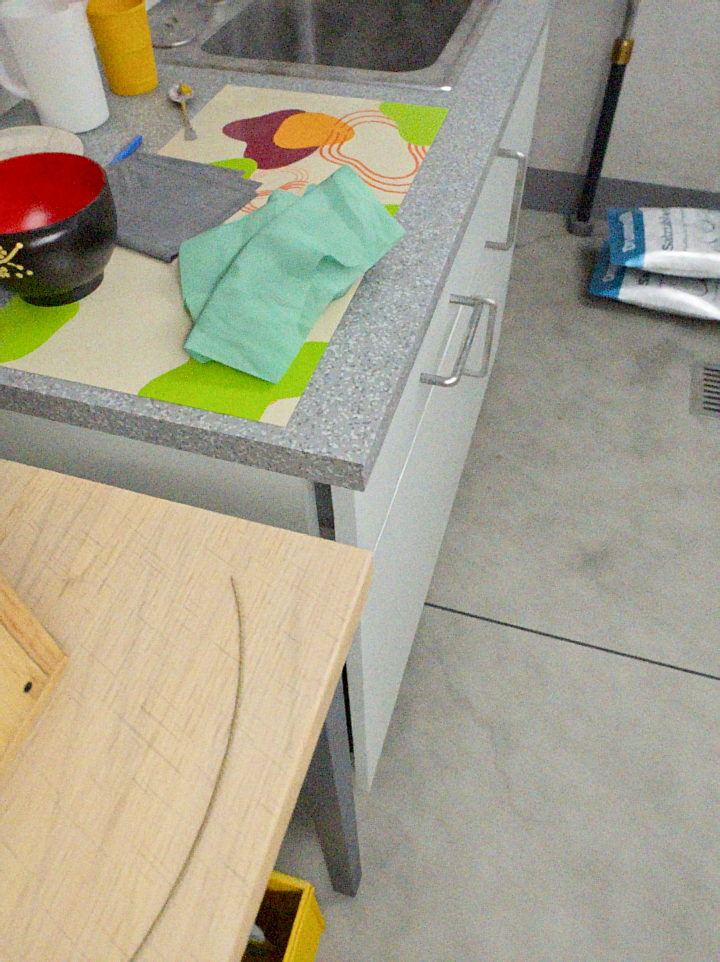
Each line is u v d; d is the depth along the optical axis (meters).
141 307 0.580
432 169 0.713
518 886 1.082
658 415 1.701
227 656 0.363
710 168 2.031
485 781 1.182
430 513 1.047
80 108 0.766
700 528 1.492
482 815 1.148
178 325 0.564
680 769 1.185
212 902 0.293
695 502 1.535
